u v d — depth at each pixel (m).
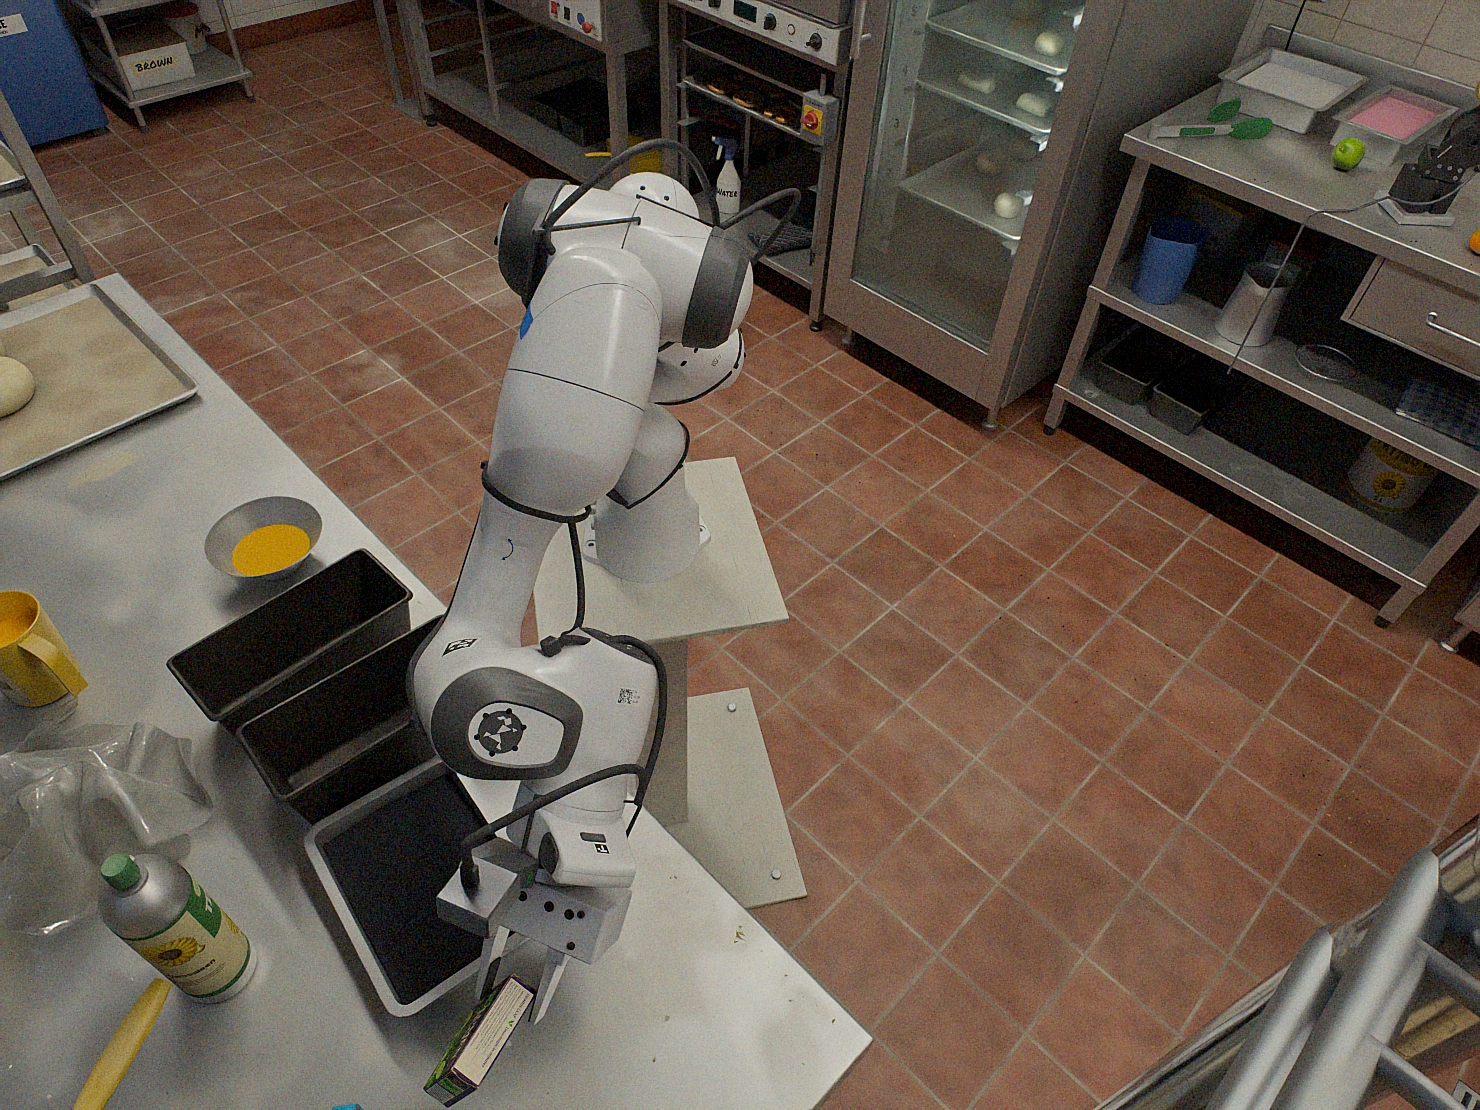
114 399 1.429
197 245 3.353
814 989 0.905
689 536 1.349
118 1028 0.792
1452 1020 0.134
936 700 2.193
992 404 2.689
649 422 1.200
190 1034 0.853
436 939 0.897
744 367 3.011
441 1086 0.740
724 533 1.416
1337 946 0.152
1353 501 2.449
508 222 0.771
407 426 2.751
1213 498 2.698
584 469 0.706
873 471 2.710
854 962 1.787
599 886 0.716
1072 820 2.004
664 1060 0.858
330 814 0.982
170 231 3.408
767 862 1.899
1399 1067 0.114
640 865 0.980
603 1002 0.889
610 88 3.080
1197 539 2.584
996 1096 1.643
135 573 1.210
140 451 1.361
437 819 0.980
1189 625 2.378
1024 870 1.924
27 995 0.868
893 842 1.953
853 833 1.962
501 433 0.709
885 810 2.001
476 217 3.563
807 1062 0.862
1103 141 2.229
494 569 0.802
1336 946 0.153
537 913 0.757
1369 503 2.432
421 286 3.238
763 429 2.812
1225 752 2.133
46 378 1.456
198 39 4.137
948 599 2.401
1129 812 2.022
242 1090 0.825
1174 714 2.196
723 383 1.146
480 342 3.039
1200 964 1.811
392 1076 0.839
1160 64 2.220
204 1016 0.864
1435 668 2.320
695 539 1.368
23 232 2.003
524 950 0.917
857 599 2.387
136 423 1.401
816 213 2.841
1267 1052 0.143
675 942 0.929
